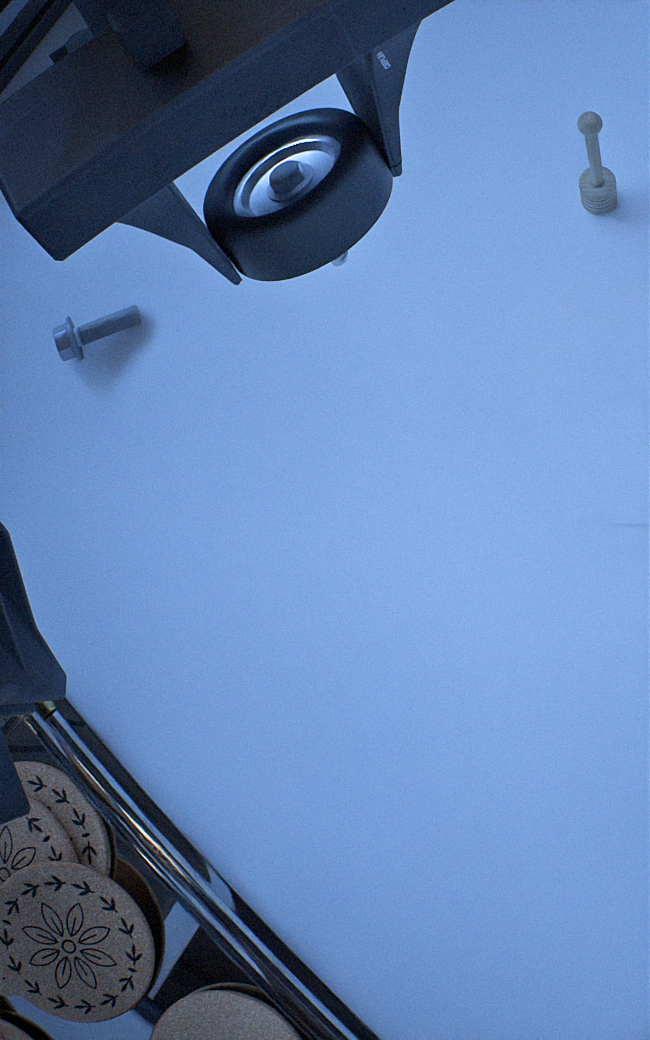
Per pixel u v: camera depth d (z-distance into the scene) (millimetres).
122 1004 651
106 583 699
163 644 695
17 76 741
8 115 243
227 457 709
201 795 684
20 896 634
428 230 726
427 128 735
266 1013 647
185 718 690
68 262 724
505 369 716
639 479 708
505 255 724
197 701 691
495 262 724
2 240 726
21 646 435
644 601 700
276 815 683
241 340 718
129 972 651
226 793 685
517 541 704
